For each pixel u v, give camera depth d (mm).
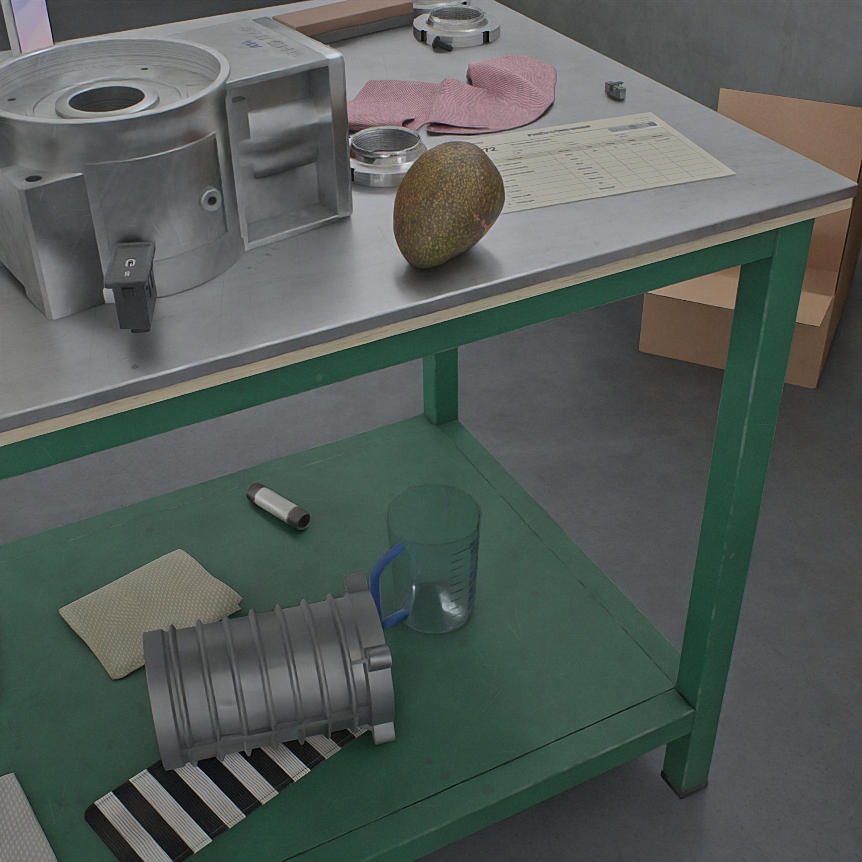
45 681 1368
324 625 1231
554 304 905
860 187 1955
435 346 871
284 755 1275
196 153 794
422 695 1344
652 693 1341
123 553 1546
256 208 903
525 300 889
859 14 2563
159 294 826
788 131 2340
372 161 974
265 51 857
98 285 811
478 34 1249
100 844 1190
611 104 1113
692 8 3041
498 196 844
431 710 1326
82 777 1258
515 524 1582
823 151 2333
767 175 979
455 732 1300
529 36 1279
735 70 2965
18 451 755
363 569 1515
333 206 916
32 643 1417
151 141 767
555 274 861
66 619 1445
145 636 1225
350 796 1234
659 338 2191
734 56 2953
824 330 2045
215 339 781
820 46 2690
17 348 776
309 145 893
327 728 1226
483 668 1376
